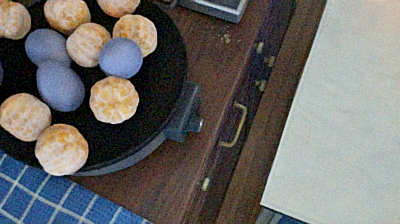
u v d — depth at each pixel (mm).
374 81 778
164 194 618
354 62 798
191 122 606
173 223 599
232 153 1136
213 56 720
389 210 676
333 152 723
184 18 760
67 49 577
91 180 636
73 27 600
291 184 703
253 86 1067
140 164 641
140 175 634
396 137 728
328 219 675
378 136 731
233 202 1491
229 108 764
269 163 1545
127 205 615
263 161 1550
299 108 764
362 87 774
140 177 632
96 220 606
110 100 525
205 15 760
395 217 671
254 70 961
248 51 721
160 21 645
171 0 752
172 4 732
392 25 829
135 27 565
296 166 716
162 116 572
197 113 673
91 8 664
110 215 608
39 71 544
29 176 642
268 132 1599
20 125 515
